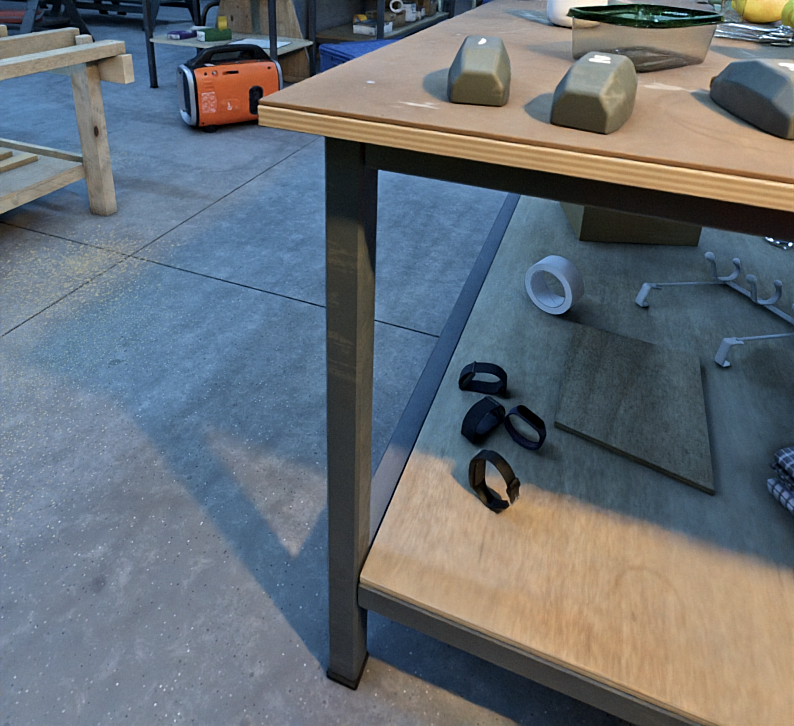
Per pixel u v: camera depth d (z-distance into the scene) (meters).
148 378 1.251
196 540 0.926
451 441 0.873
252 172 2.329
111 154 2.450
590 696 0.614
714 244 1.485
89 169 1.893
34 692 0.736
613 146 0.409
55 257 1.685
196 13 3.726
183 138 2.669
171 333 1.392
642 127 0.455
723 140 0.432
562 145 0.412
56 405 1.172
